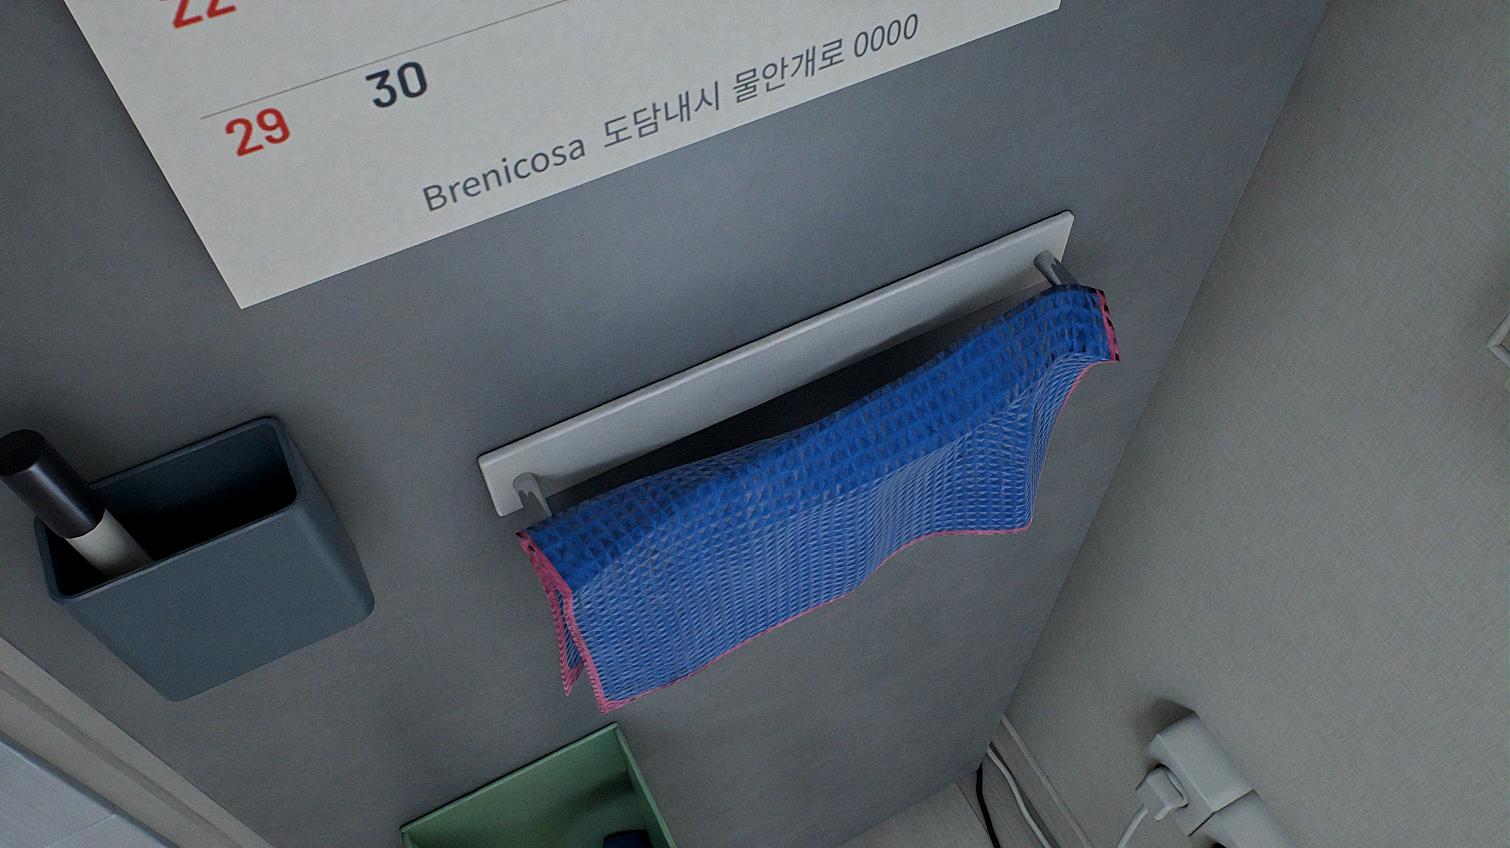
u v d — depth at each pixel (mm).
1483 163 564
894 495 564
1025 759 1418
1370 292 659
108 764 549
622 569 486
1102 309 544
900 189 495
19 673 470
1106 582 1073
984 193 526
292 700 572
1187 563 938
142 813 597
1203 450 859
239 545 396
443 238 396
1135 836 1237
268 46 301
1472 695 711
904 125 465
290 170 331
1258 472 812
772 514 510
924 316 569
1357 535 747
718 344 517
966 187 516
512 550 564
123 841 597
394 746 660
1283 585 837
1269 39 541
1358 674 800
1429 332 633
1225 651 939
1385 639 762
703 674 796
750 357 525
